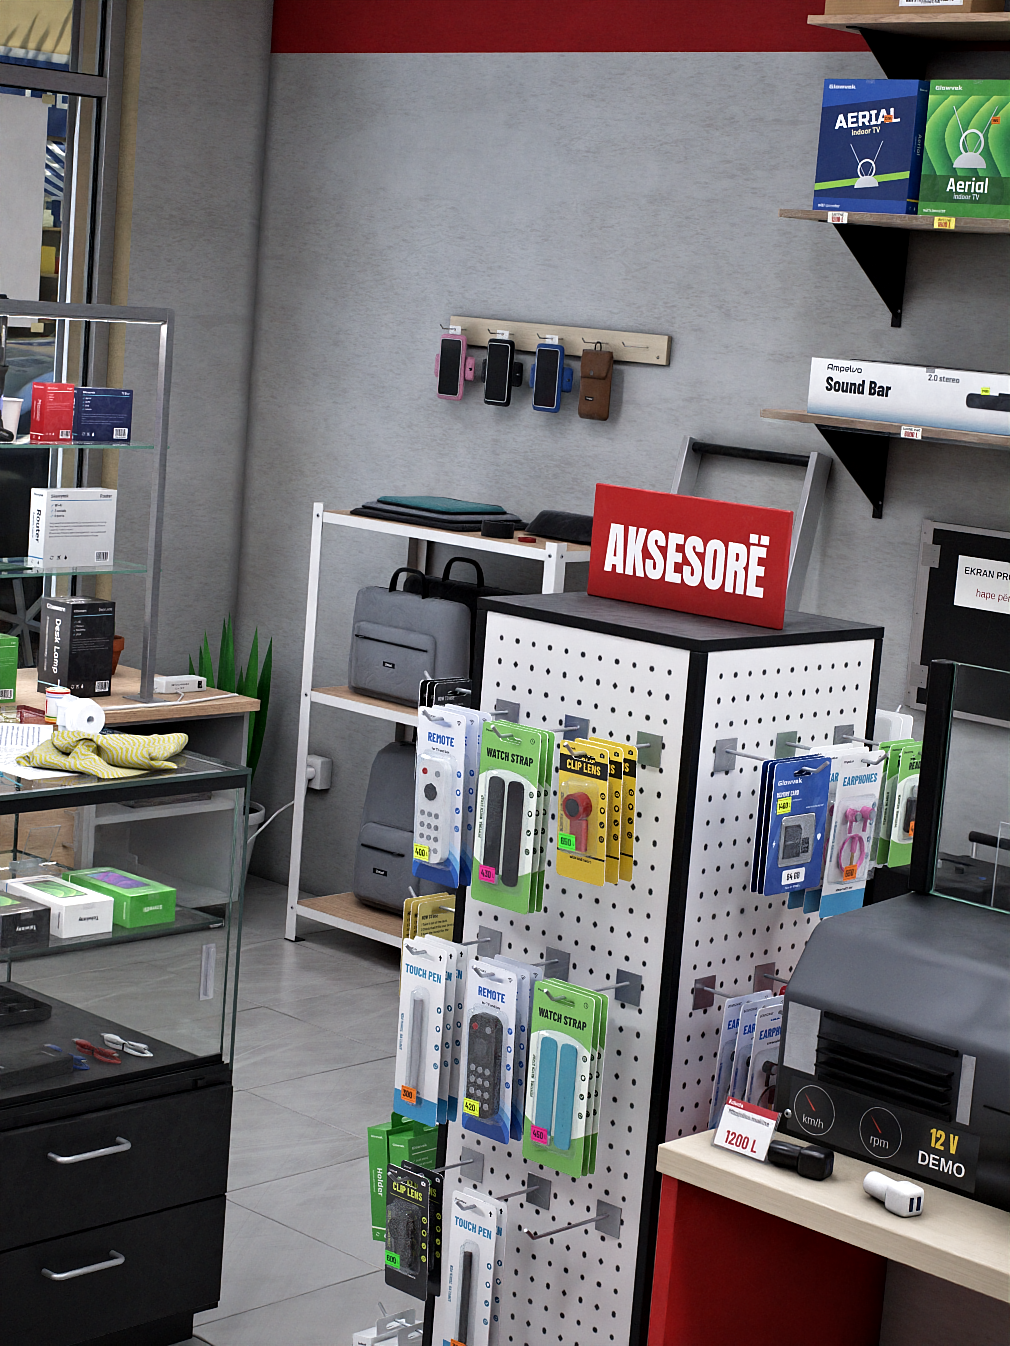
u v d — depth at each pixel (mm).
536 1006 2559
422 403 6931
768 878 2491
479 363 6780
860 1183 2244
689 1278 2342
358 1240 4760
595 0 6439
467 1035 2631
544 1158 2564
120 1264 4064
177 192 7109
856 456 5849
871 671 2726
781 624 2632
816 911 2723
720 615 2681
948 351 5791
